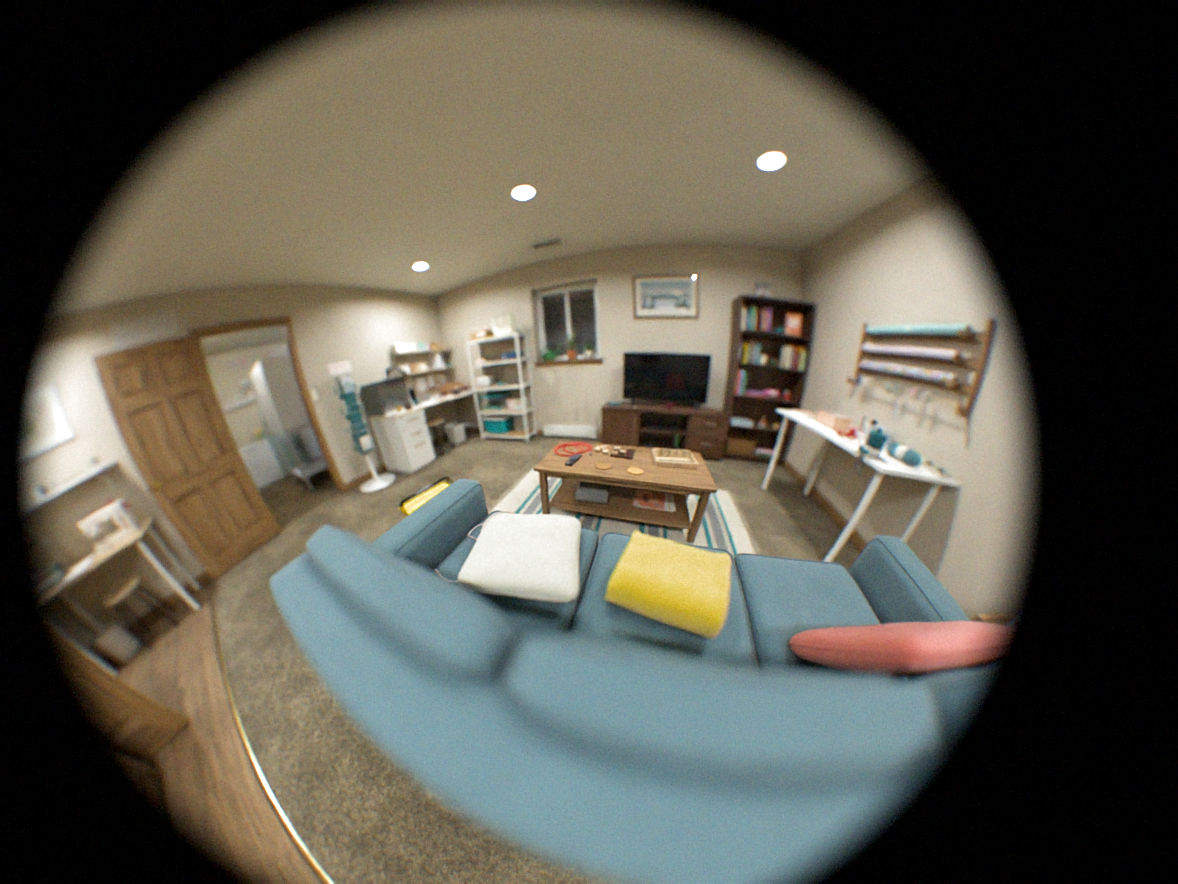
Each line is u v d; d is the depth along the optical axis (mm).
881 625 176
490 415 3640
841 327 961
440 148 601
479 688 212
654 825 73
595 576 749
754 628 475
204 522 1063
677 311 2054
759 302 1561
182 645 553
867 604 350
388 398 2788
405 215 1108
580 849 66
